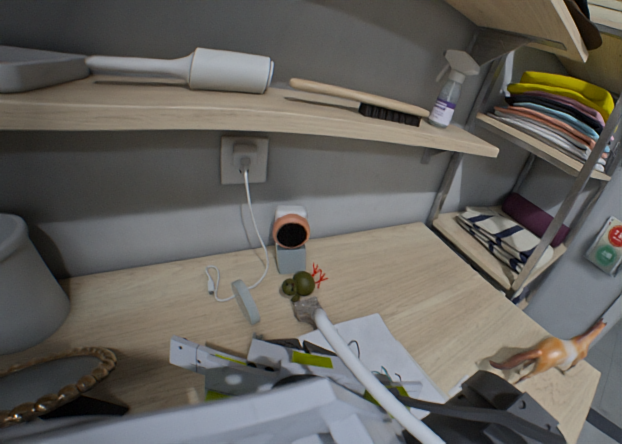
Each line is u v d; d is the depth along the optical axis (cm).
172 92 11.7
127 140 11.2
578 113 56.7
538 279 120.7
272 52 24.8
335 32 30.6
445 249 70.7
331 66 33.8
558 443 5.0
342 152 45.3
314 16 26.3
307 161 40.1
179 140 18.8
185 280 22.5
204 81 14.7
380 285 48.1
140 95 8.1
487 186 100.2
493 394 8.2
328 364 12.8
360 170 51.3
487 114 70.1
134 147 12.5
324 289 40.1
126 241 13.9
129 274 14.1
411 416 5.5
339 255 49.5
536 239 82.1
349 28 31.9
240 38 19.6
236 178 29.3
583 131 56.0
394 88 46.1
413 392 17.8
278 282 35.4
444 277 59.7
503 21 41.8
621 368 157.1
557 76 58.8
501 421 5.9
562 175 109.5
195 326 19.0
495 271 67.9
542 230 99.8
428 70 49.5
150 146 14.8
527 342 50.7
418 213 76.2
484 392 8.4
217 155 25.4
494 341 47.6
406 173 63.0
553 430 7.0
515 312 58.6
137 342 10.1
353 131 28.8
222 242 31.5
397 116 37.1
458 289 57.9
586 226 105.1
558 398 39.1
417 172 65.9
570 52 43.0
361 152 49.0
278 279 35.9
